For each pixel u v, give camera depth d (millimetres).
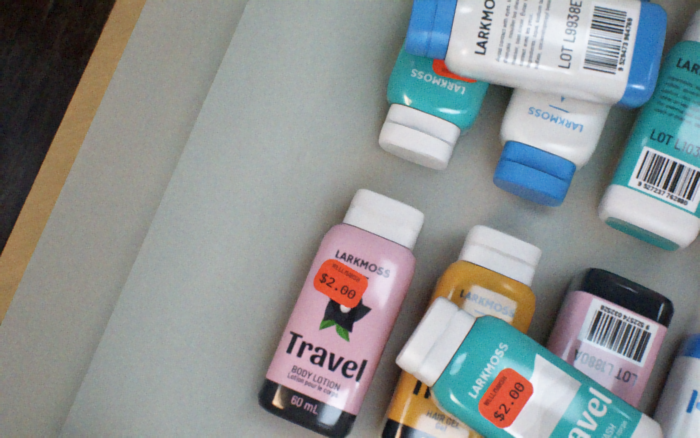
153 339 471
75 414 467
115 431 466
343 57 488
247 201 479
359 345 441
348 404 438
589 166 482
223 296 474
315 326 443
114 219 414
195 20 415
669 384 456
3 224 1021
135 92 375
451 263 453
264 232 478
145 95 389
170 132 446
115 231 423
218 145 483
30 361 379
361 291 444
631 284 447
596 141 456
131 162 406
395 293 445
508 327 416
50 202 338
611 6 430
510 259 452
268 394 440
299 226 478
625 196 452
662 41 430
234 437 466
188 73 437
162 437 465
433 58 448
